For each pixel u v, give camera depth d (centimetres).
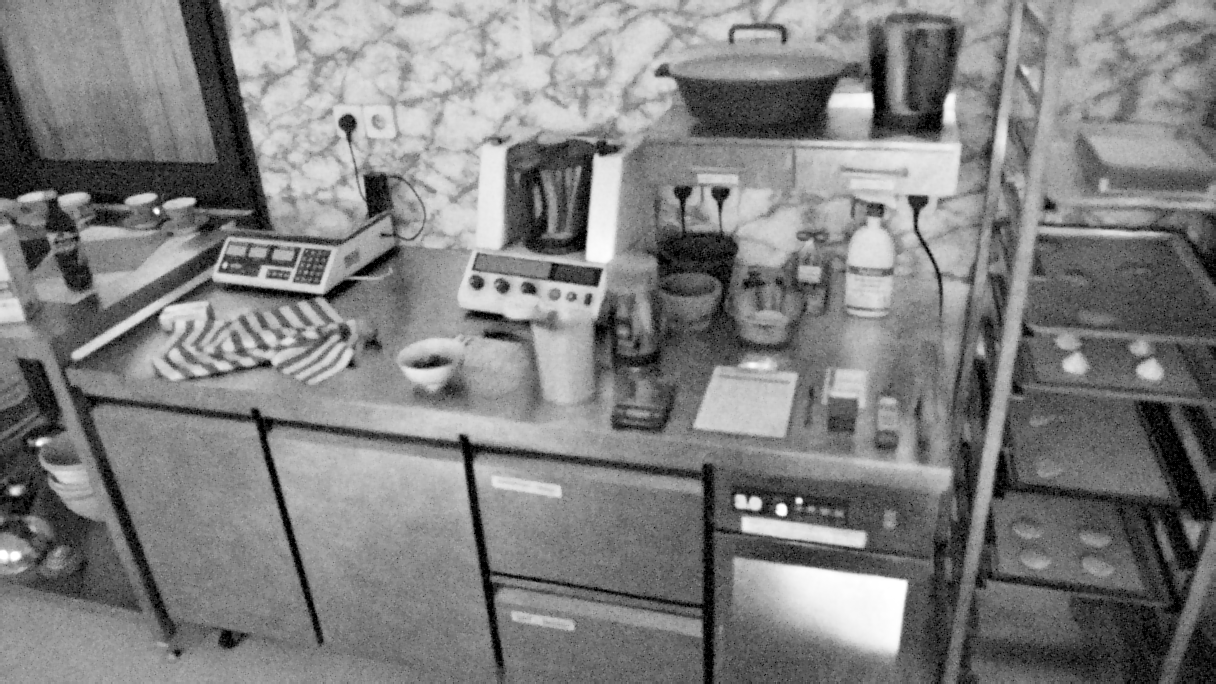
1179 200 132.1
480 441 159.7
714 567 158.1
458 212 222.7
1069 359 150.7
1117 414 175.4
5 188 262.2
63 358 181.6
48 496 258.2
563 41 195.4
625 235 185.9
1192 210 126.6
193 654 221.9
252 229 212.5
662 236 210.3
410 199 224.9
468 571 176.3
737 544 154.2
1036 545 174.2
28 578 226.6
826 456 139.9
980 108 177.9
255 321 192.7
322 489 177.2
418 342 169.9
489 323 188.1
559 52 196.8
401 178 214.3
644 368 167.6
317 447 172.1
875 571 148.7
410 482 169.4
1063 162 150.8
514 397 160.9
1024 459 164.3
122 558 205.2
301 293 207.7
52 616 236.1
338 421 167.3
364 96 215.1
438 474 166.4
